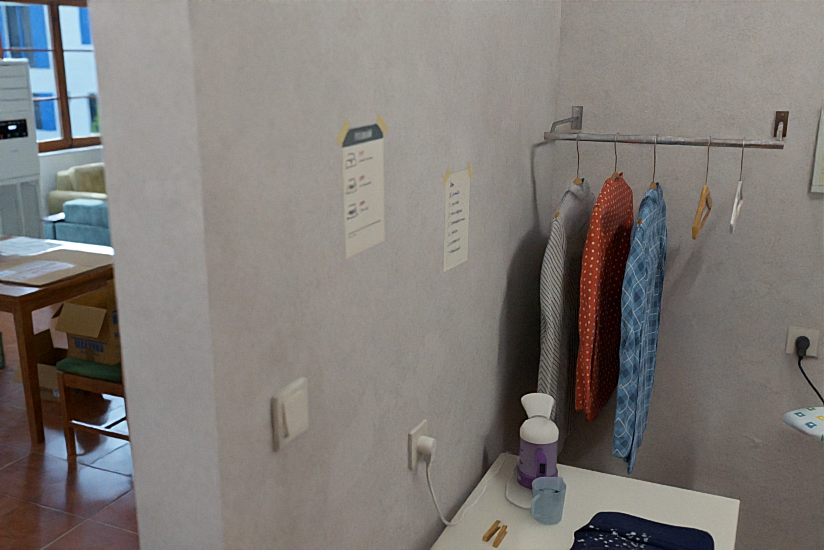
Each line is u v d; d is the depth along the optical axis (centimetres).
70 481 353.3
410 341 164.4
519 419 248.5
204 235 101.1
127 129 101.9
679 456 259.0
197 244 101.6
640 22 233.7
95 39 100.6
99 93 102.4
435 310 175.1
